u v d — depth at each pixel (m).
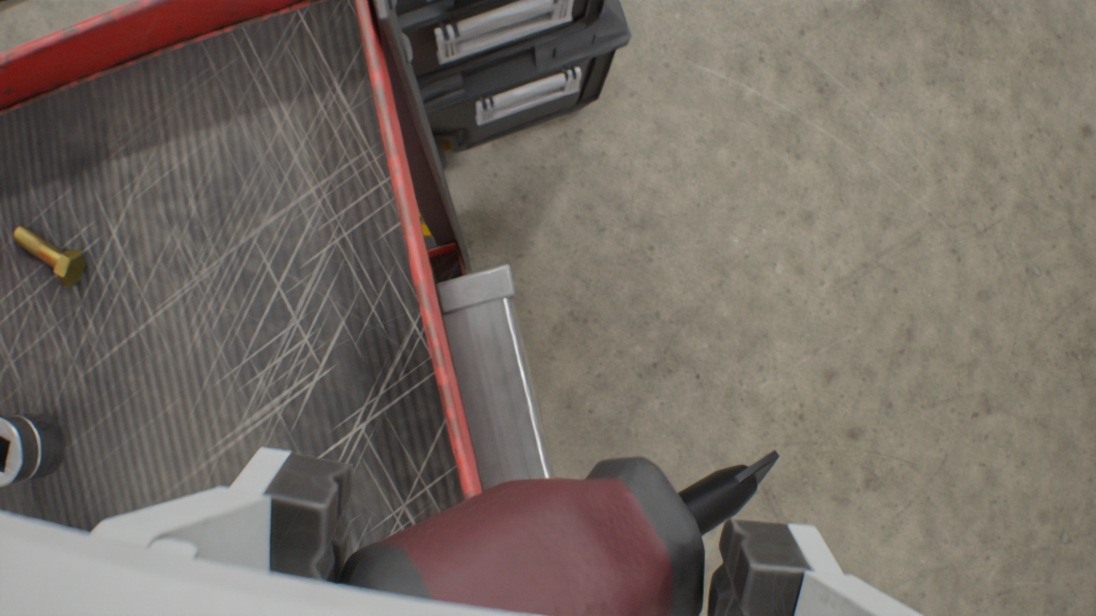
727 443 1.166
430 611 0.078
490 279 0.304
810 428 1.176
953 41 1.224
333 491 0.116
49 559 0.072
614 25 0.869
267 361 0.287
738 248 1.182
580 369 1.158
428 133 0.446
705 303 1.175
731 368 1.172
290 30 0.293
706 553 1.156
